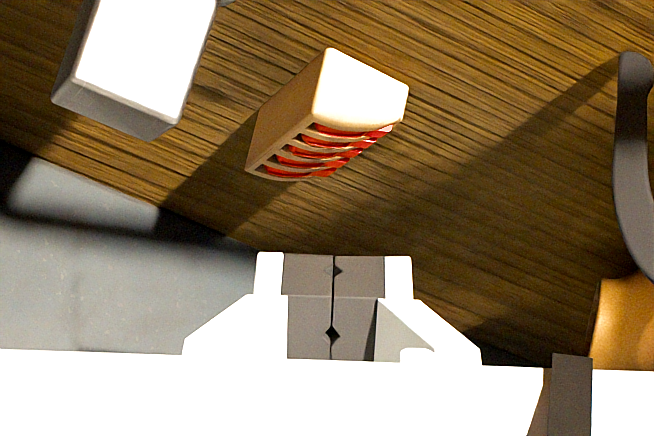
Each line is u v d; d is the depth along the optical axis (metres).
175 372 0.227
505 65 0.302
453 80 0.311
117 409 0.220
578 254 0.372
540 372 0.228
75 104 0.238
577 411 0.215
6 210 0.377
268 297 0.260
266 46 0.315
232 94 0.336
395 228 0.381
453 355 0.244
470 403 0.221
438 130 0.331
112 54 0.226
